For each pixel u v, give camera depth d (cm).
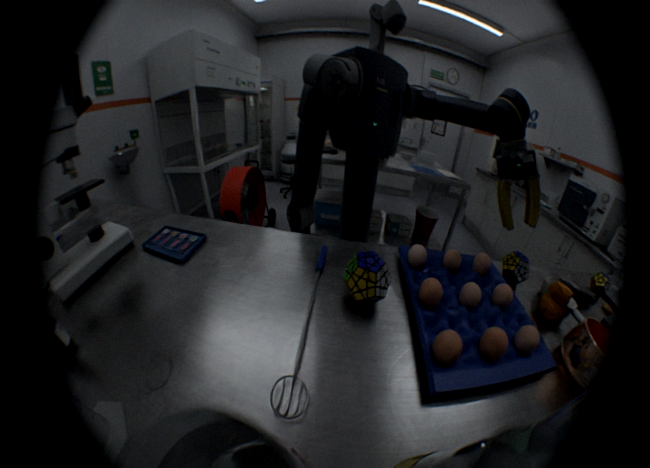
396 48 273.5
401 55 278.1
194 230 45.3
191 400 15.6
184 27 130.5
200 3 135.7
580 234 75.6
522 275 31.3
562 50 83.1
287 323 27.4
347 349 24.7
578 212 77.1
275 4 208.5
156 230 43.3
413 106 65.6
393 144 65.0
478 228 231.1
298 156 55.9
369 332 27.1
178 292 28.3
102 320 18.2
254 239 44.6
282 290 32.8
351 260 32.5
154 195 153.9
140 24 80.2
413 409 17.7
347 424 16.7
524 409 13.7
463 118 54.6
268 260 38.9
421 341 23.8
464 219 277.6
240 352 22.4
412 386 20.1
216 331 24.2
